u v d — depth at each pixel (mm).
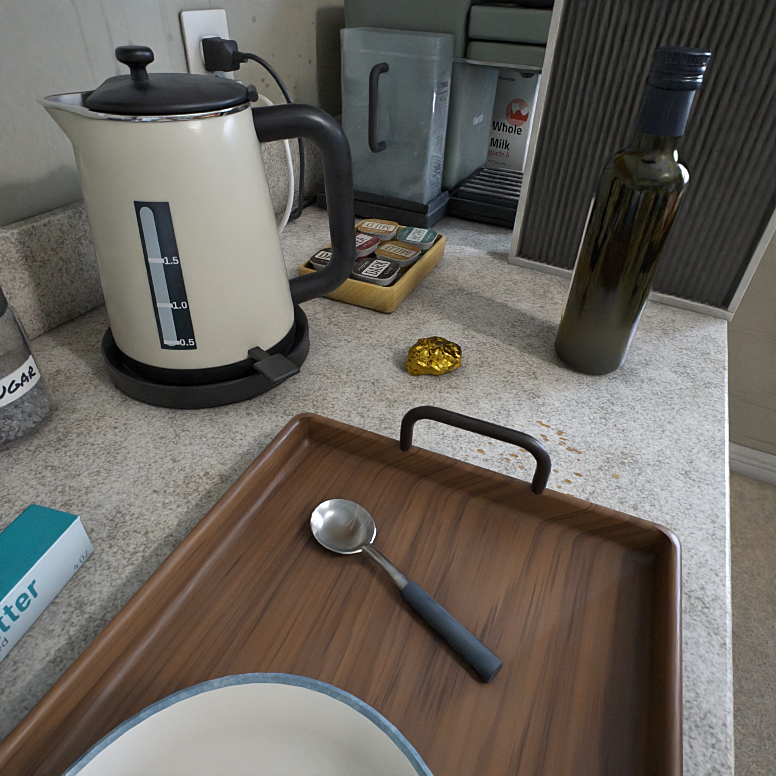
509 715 258
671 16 486
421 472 369
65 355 492
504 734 251
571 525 341
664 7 485
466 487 360
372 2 694
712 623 309
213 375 435
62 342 509
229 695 205
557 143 597
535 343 538
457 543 335
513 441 322
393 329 549
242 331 428
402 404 455
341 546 327
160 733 200
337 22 812
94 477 378
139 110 332
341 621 292
